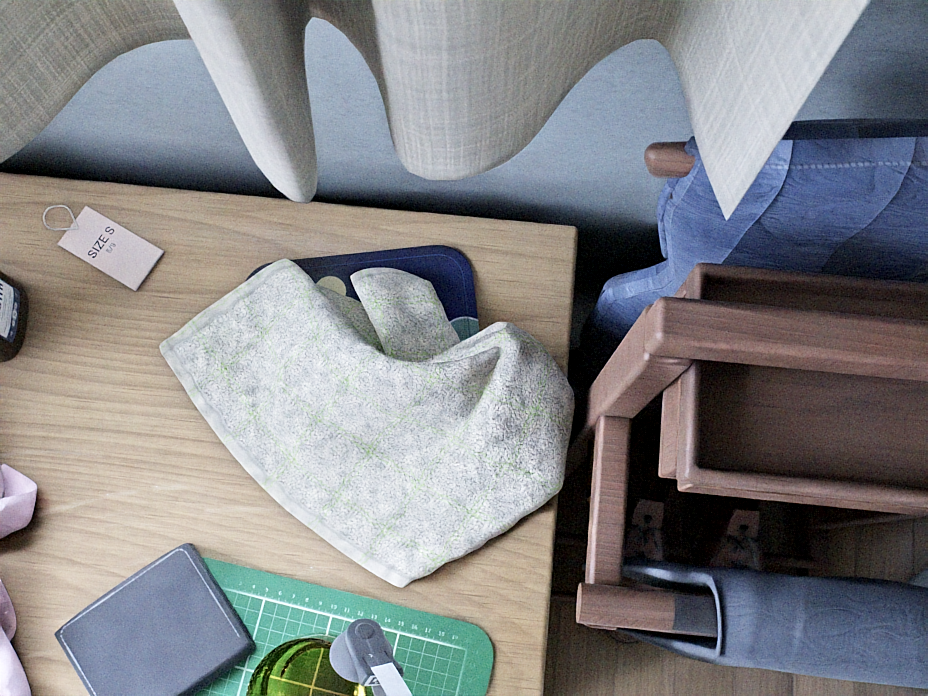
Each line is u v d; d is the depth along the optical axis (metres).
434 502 0.744
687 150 0.512
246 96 0.365
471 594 0.749
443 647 0.737
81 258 0.802
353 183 0.840
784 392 0.544
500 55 0.367
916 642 0.621
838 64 0.583
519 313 0.796
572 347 1.334
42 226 0.812
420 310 0.759
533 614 0.745
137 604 0.726
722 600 0.635
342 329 0.732
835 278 0.542
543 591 0.749
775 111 0.370
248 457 0.765
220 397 0.776
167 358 0.780
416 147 0.438
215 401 0.775
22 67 0.434
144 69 0.676
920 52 0.562
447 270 0.801
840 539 1.484
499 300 0.798
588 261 0.978
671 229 0.604
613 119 0.679
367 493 0.753
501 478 0.735
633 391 0.601
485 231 0.811
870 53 0.568
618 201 0.820
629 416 0.687
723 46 0.407
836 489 0.517
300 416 0.745
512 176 0.792
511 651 0.740
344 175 0.825
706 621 0.637
